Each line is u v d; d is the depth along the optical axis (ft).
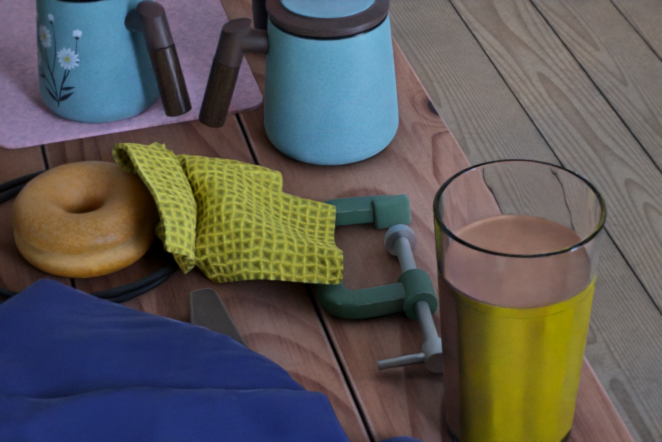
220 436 3.019
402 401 3.214
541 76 9.772
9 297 3.483
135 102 4.000
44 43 3.949
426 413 3.184
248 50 3.801
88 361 3.191
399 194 3.651
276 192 3.615
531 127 9.328
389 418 3.176
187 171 3.614
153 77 4.020
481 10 10.436
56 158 3.934
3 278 3.562
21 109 4.100
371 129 3.821
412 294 3.376
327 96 3.749
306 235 3.533
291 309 3.452
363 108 3.784
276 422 3.023
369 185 3.807
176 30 4.395
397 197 3.641
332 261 3.420
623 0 10.510
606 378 7.598
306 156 3.836
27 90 4.173
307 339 3.373
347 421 3.173
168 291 3.511
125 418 3.031
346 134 3.799
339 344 3.357
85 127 4.023
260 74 4.217
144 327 3.271
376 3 3.743
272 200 3.591
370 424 3.165
